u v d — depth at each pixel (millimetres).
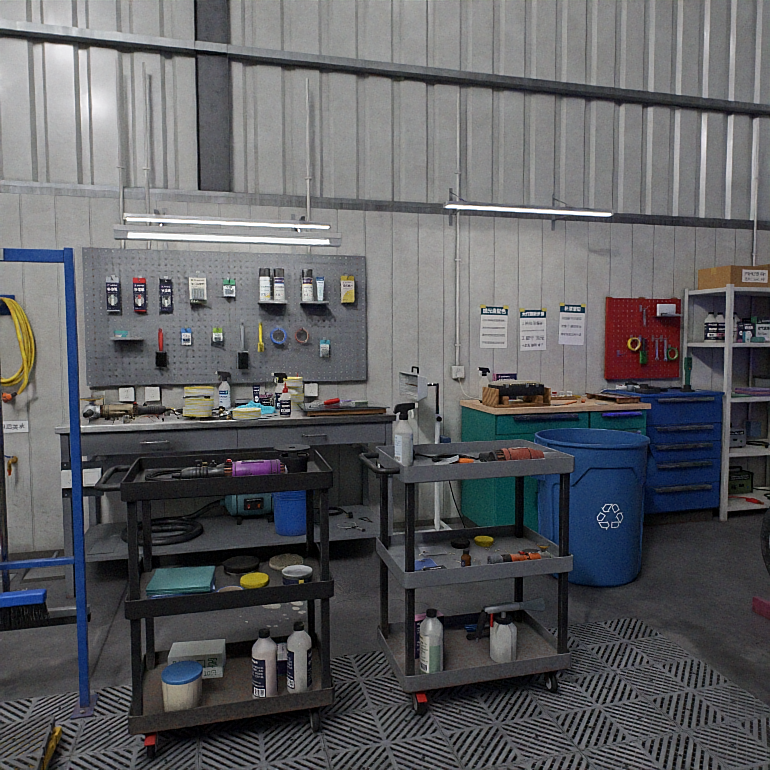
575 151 4666
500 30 4486
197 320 3934
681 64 4852
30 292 3730
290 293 4070
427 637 2233
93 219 3793
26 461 3779
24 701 2311
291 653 2134
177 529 3692
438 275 4369
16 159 3740
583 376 4706
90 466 3218
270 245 4067
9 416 3741
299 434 3489
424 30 4321
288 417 3497
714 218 4912
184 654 2242
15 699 2324
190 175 3993
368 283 4246
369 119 4262
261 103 4077
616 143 4780
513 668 2265
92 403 3409
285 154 4161
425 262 4339
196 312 3930
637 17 4730
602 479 3284
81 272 3793
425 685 2182
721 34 4926
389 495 3639
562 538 2304
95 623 2944
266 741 2077
